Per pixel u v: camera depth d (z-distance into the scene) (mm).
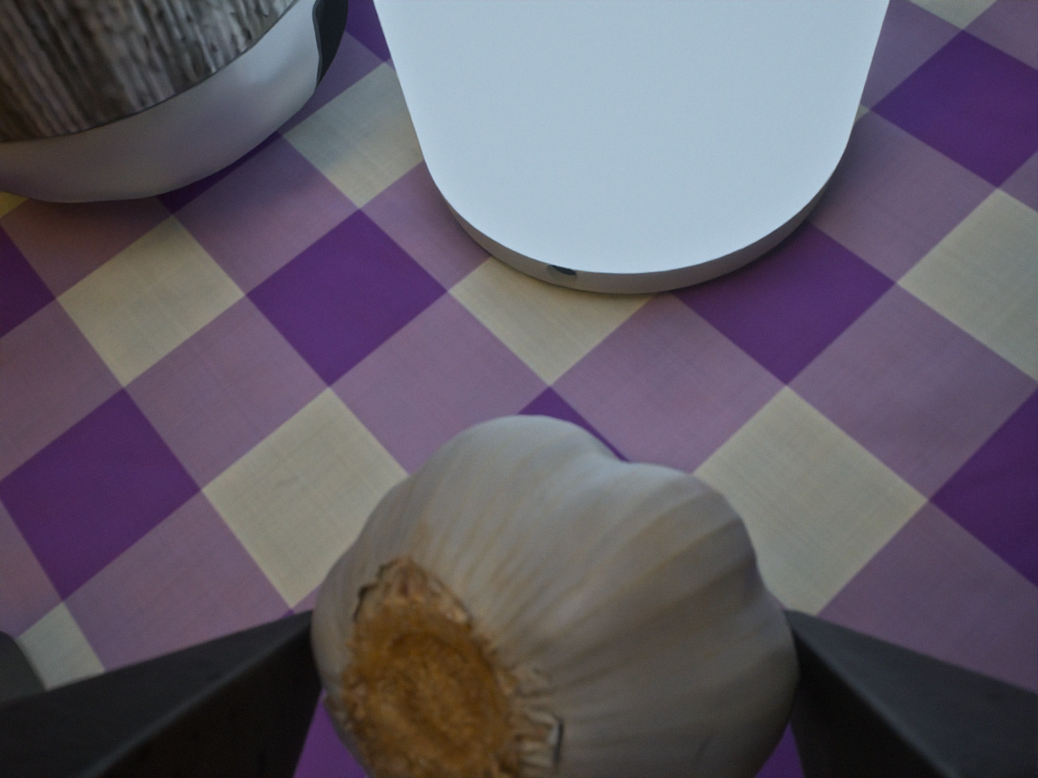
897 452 195
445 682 83
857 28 167
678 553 79
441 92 179
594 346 217
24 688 185
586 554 78
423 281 232
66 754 60
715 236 199
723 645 79
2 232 258
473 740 81
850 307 212
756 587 86
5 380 234
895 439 197
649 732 75
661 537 79
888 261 217
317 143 258
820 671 83
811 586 185
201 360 229
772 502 194
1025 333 204
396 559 84
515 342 220
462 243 235
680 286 216
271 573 201
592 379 213
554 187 185
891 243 219
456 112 181
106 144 207
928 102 237
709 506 84
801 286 217
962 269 213
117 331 237
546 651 75
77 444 223
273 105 225
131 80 194
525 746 76
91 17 179
